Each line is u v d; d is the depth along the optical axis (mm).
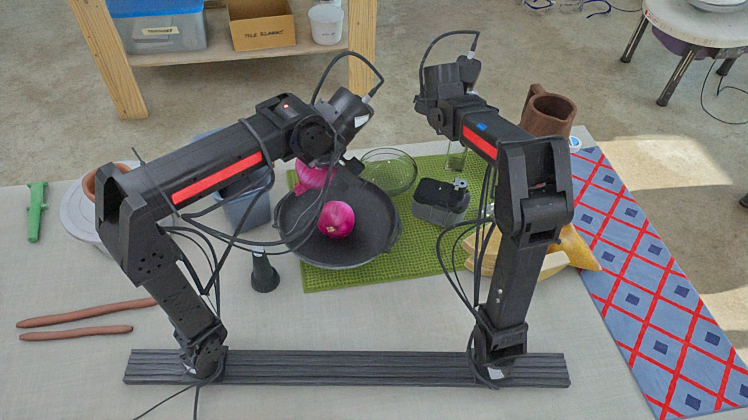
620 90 2814
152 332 974
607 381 942
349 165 852
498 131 703
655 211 2273
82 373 921
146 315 996
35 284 1031
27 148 2395
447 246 1118
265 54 2502
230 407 892
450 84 874
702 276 2065
